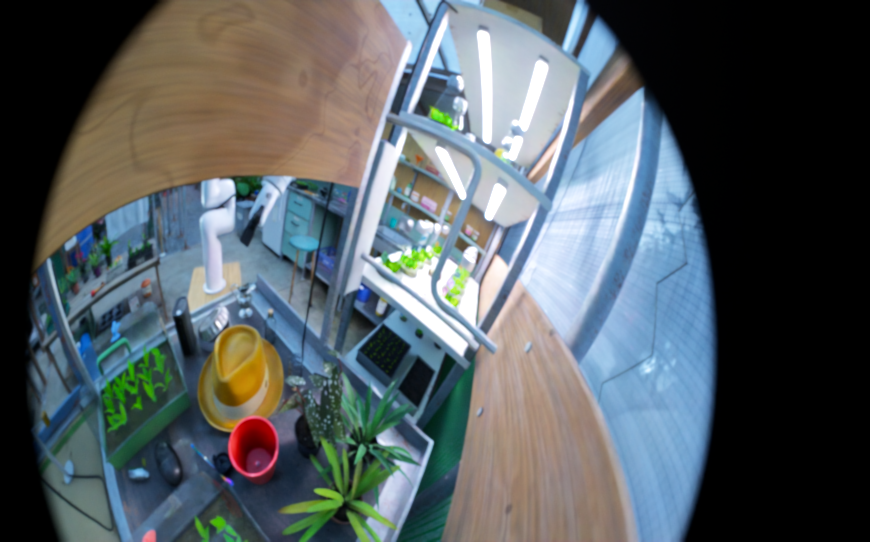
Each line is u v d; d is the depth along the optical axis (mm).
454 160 494
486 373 417
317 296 2353
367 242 534
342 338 765
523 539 100
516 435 195
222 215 622
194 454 319
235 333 469
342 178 329
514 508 133
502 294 418
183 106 63
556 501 89
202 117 89
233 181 3021
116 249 1227
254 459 384
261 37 72
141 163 56
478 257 1878
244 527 265
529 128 455
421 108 2142
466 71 399
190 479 283
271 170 206
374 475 337
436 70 1144
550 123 320
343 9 93
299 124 194
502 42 169
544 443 138
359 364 991
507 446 203
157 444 247
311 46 119
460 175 635
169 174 92
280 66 116
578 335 187
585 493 65
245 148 156
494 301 436
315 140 232
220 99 92
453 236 336
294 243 1656
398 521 389
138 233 1706
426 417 675
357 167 343
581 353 186
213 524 221
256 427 376
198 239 2230
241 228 2557
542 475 120
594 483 60
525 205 386
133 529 122
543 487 111
